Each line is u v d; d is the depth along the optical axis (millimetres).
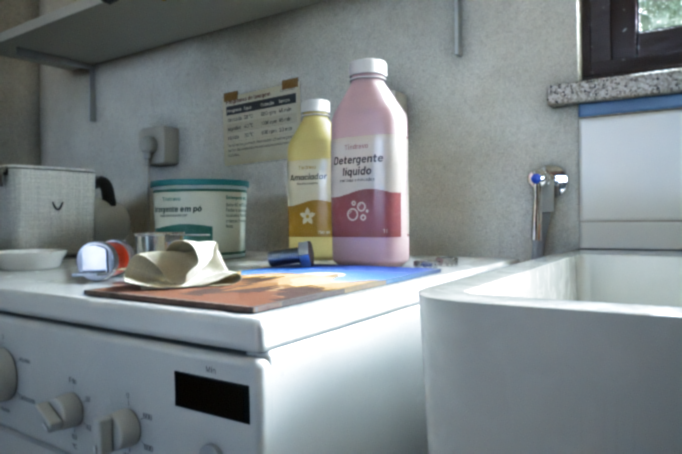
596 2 837
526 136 861
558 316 304
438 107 939
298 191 812
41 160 1612
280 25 1120
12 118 1547
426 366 365
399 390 483
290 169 821
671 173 752
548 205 797
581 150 815
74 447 442
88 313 430
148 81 1344
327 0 1057
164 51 1311
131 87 1380
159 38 1259
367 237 667
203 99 1243
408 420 498
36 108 1603
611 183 794
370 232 665
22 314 508
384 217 658
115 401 411
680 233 748
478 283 417
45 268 706
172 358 375
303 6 1082
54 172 917
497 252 890
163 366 380
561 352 304
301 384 368
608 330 290
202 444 361
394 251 660
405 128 677
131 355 399
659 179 760
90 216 975
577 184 822
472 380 333
